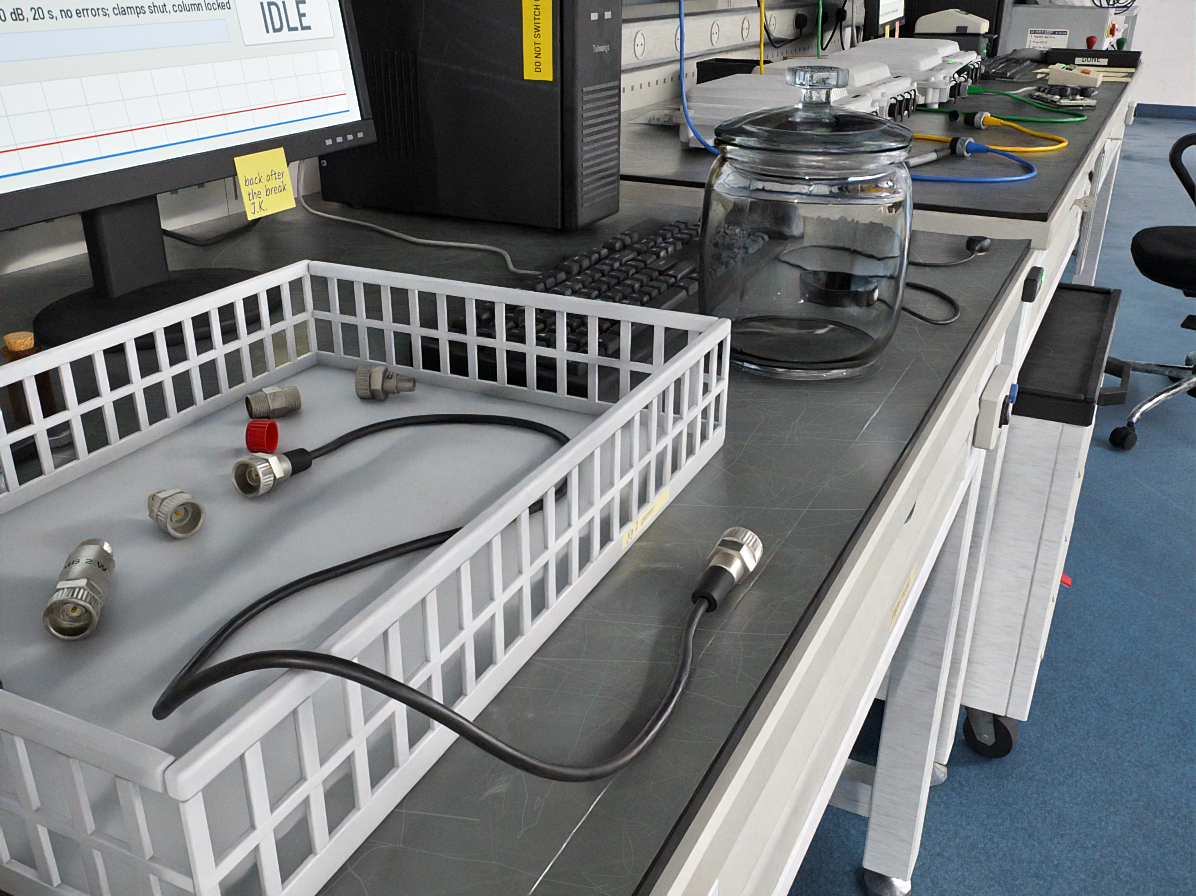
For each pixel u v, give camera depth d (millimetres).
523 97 1088
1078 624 2011
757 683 432
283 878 336
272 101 927
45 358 555
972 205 1281
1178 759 1673
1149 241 2740
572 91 1062
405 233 1136
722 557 494
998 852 1497
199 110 855
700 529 552
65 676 429
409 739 396
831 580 516
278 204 932
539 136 1096
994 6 3104
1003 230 1255
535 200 1125
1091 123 1920
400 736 365
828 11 2926
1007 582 1521
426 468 605
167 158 829
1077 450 1411
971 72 2410
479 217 1163
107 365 767
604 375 728
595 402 673
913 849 1364
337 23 997
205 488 580
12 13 709
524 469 604
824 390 731
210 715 408
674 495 581
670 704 415
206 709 411
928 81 2078
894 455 633
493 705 422
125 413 687
